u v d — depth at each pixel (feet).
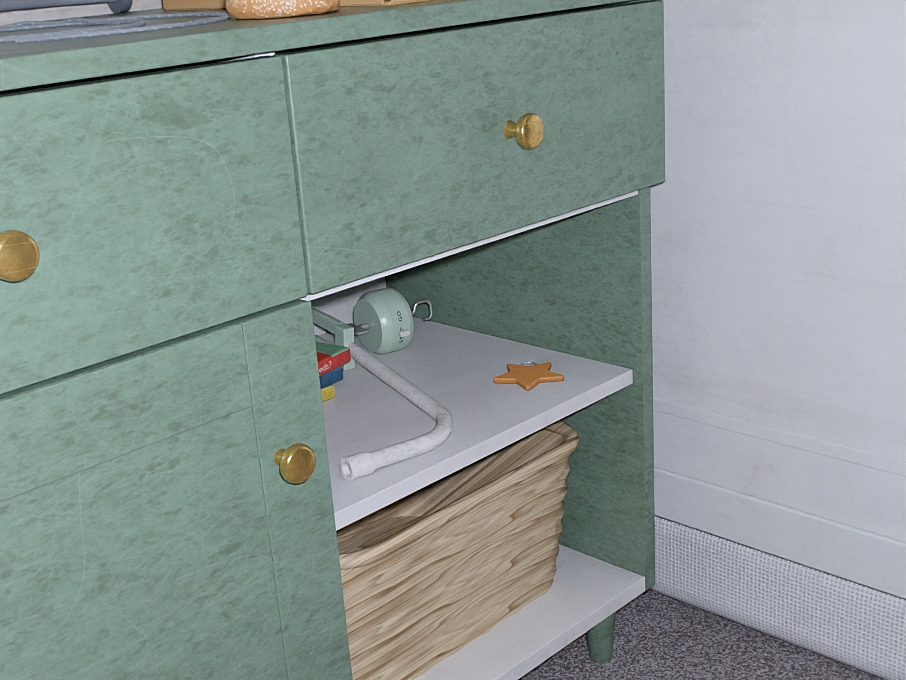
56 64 2.279
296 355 2.840
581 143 3.471
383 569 3.503
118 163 2.421
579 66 3.401
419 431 3.669
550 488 4.060
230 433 2.751
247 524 2.836
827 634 4.232
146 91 2.436
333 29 2.739
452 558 3.753
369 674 3.642
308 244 2.814
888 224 3.538
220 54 2.536
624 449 4.189
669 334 4.232
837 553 3.968
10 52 2.339
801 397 3.918
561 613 4.097
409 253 3.055
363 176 2.896
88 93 2.346
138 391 2.545
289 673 3.014
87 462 2.488
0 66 2.202
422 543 3.616
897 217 3.512
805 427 3.939
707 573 4.546
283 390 2.831
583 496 4.398
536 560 4.132
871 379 3.720
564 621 4.048
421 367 4.217
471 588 3.878
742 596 4.457
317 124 2.767
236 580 2.844
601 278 4.046
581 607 4.124
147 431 2.580
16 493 2.385
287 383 2.836
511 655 3.879
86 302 2.427
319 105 2.761
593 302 4.101
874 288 3.627
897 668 4.066
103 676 2.622
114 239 2.446
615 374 4.018
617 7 3.478
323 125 2.780
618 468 4.235
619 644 4.516
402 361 4.291
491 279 4.423
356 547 4.600
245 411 2.770
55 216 2.344
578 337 4.196
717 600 4.548
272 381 2.802
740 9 3.684
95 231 2.412
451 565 3.765
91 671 2.597
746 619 4.483
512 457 4.410
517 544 4.014
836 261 3.692
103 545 2.561
